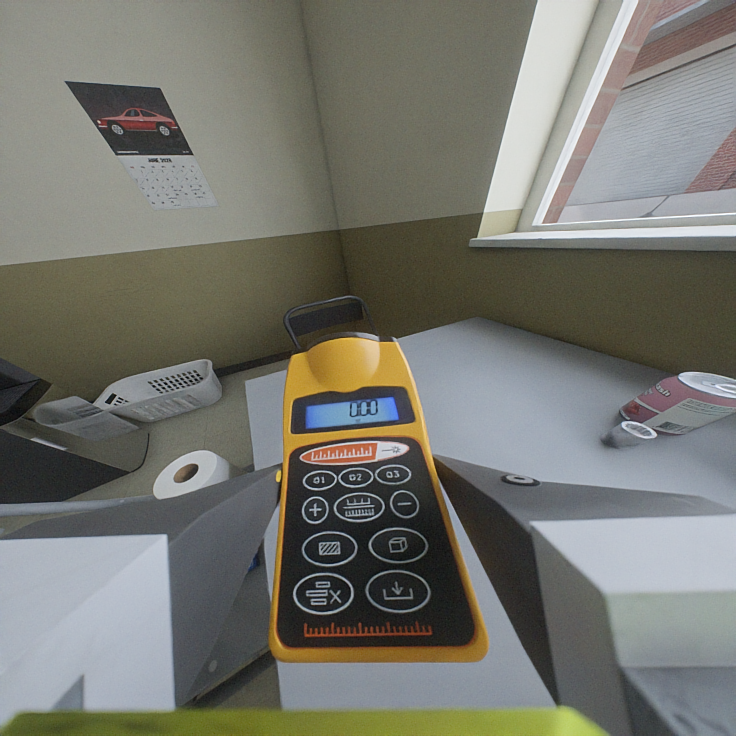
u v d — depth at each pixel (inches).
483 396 15.90
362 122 31.61
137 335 50.98
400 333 50.47
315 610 2.31
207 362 58.29
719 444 11.32
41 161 31.60
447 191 25.38
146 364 56.09
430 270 33.37
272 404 17.31
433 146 24.40
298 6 31.62
